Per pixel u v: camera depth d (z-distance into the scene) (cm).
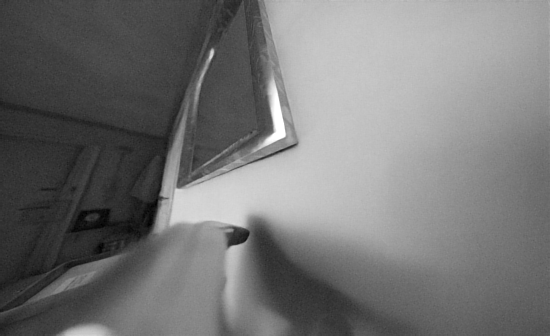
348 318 8.0
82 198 139.1
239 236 12.3
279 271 12.2
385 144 8.1
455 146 6.2
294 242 11.6
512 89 5.4
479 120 5.8
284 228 12.7
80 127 154.8
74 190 137.1
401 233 7.0
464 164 5.9
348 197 9.1
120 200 158.2
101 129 166.8
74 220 131.4
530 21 5.3
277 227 13.3
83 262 37.3
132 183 170.7
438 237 6.1
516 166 5.0
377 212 7.8
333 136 10.6
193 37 85.9
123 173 167.8
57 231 123.0
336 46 11.8
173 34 83.6
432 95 7.0
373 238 7.8
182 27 80.6
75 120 153.1
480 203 5.5
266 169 16.2
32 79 104.4
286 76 16.4
